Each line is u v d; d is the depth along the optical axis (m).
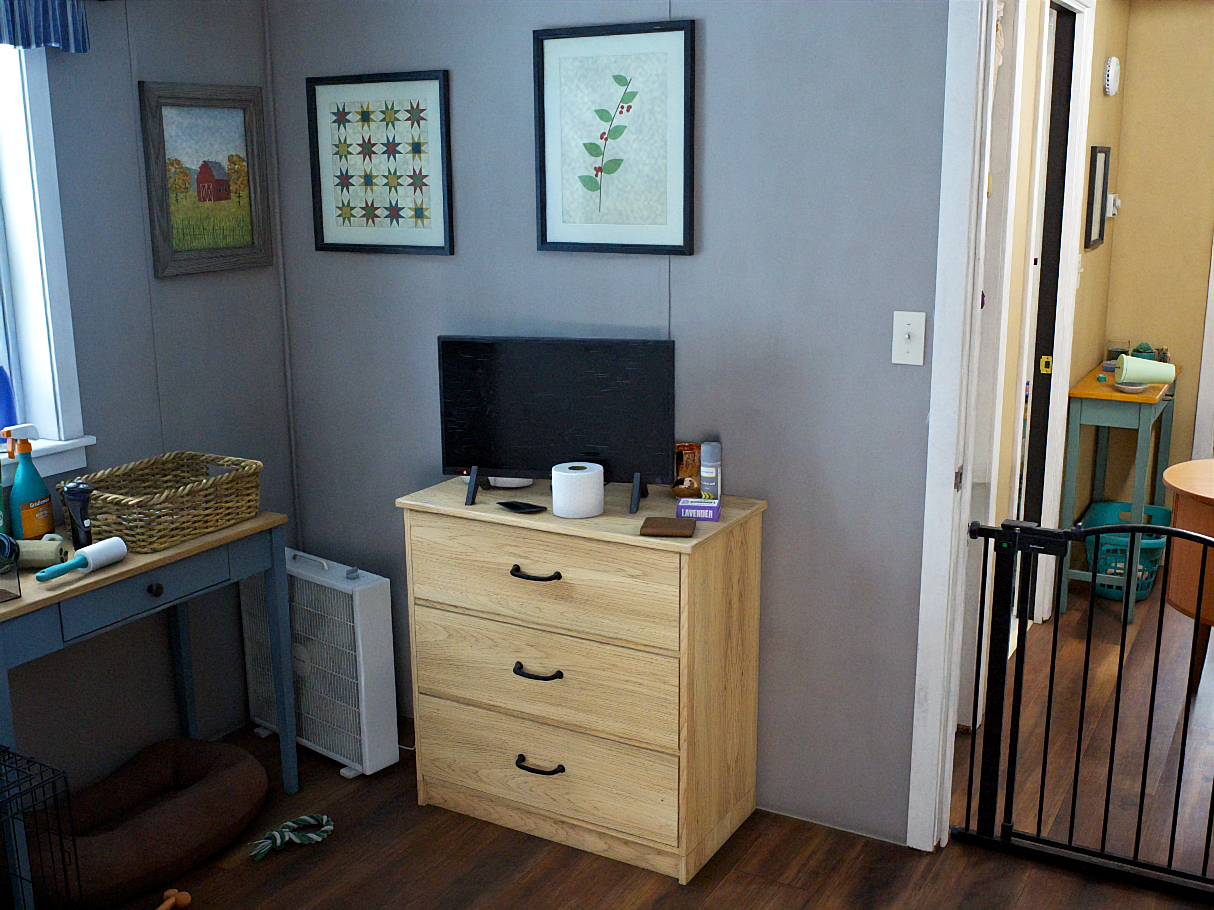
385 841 3.020
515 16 3.042
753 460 2.969
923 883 2.822
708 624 2.777
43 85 2.852
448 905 2.757
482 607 2.951
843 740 3.001
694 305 2.963
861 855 2.939
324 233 3.470
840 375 2.818
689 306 2.970
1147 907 2.715
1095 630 4.310
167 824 2.818
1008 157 3.189
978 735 3.541
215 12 3.275
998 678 2.855
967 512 2.795
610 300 3.072
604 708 2.835
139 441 3.217
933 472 2.741
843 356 2.806
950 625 2.819
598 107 2.976
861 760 2.988
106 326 3.091
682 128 2.879
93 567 2.656
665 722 2.760
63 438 3.005
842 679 2.969
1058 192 4.070
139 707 3.308
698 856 2.871
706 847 2.906
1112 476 5.013
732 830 3.035
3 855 2.727
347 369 3.539
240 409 3.508
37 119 2.849
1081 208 4.098
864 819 3.016
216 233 3.353
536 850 2.976
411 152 3.270
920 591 2.828
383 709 3.311
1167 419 4.809
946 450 2.718
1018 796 3.200
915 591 2.834
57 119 2.908
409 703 3.683
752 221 2.847
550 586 2.840
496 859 2.939
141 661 3.298
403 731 3.603
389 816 3.135
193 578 2.877
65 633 2.590
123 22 3.034
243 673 3.627
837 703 2.989
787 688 3.048
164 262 3.191
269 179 3.507
